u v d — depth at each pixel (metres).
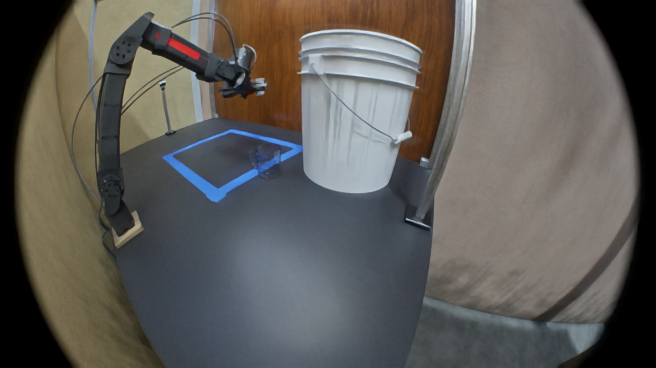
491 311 0.775
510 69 0.343
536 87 0.305
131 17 0.477
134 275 0.182
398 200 0.438
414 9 0.387
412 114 0.580
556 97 0.260
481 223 0.642
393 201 0.433
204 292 0.206
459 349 0.640
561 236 0.386
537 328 0.493
